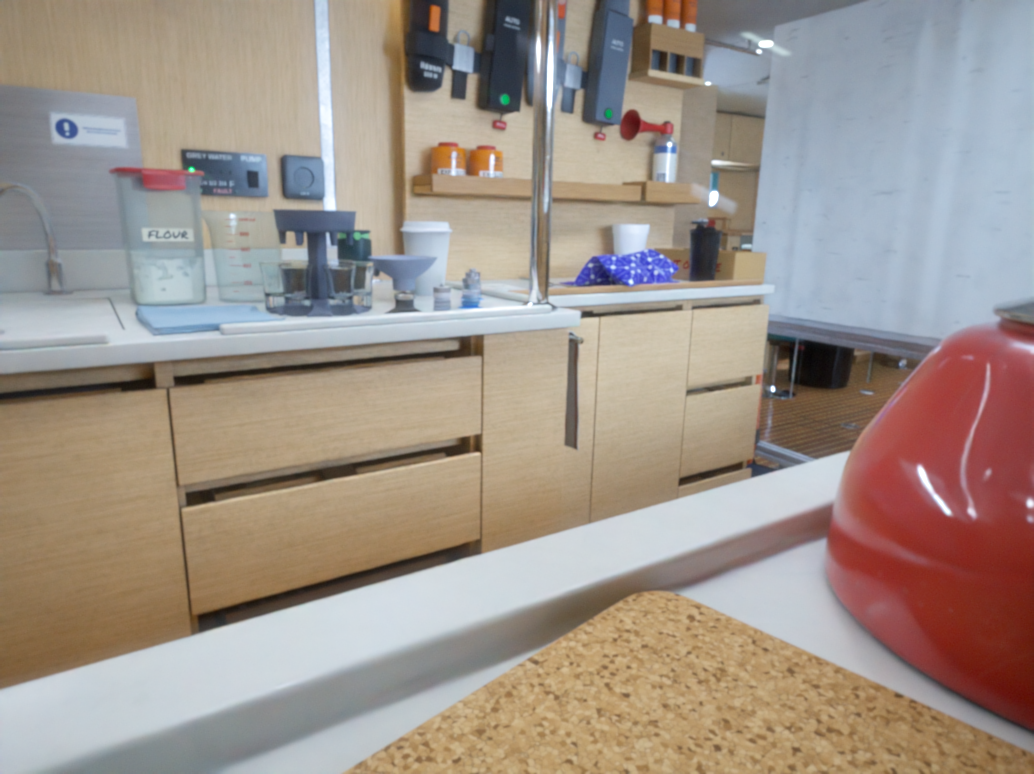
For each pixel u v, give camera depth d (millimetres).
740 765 183
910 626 235
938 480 232
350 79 1551
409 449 995
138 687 198
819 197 2291
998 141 1829
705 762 184
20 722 184
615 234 1899
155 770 181
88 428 727
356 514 921
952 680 222
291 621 232
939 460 235
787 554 318
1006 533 210
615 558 280
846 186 2202
